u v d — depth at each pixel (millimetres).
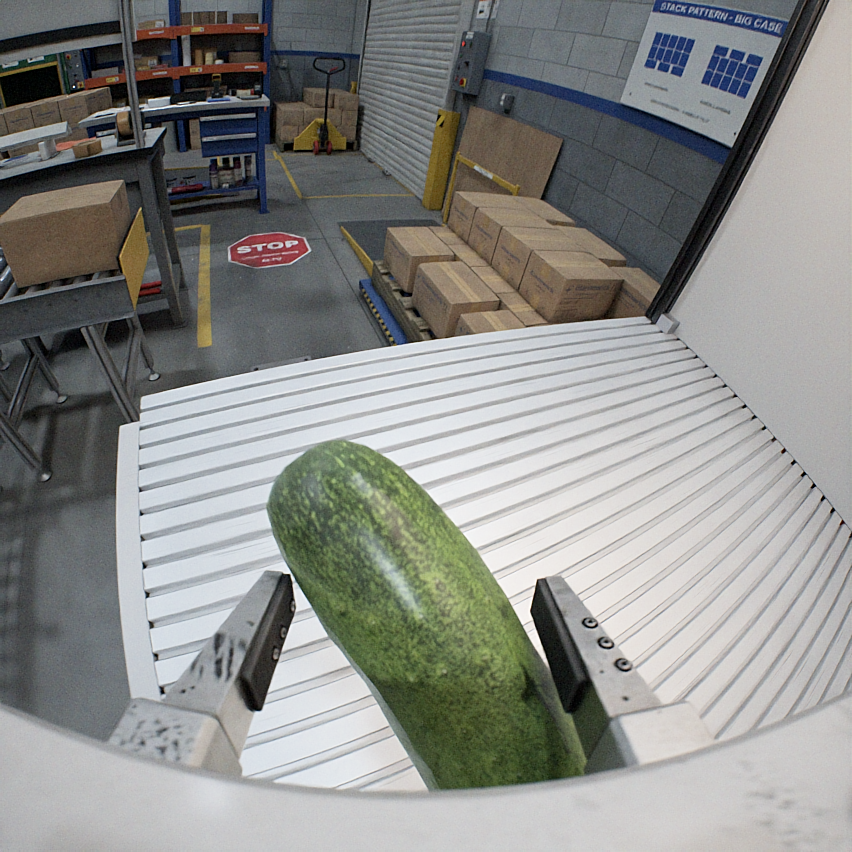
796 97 448
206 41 3465
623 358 760
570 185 2023
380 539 75
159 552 365
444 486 489
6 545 940
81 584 954
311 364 588
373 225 2865
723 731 325
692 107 1225
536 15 1719
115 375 1020
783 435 684
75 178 1067
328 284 2220
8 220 644
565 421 614
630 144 1588
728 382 784
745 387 748
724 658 384
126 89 3433
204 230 2520
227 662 62
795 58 399
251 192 3132
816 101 420
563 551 456
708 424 696
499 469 520
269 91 4363
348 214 2990
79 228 769
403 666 70
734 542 518
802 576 478
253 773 257
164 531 387
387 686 73
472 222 1805
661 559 467
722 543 499
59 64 2457
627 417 639
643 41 1263
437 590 74
